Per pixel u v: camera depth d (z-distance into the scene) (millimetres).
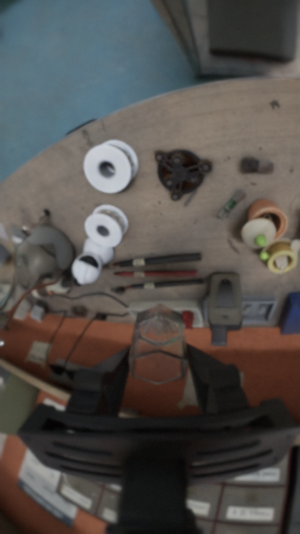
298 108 143
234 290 336
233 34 321
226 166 230
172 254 381
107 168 258
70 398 94
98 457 65
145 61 585
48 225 385
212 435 62
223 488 194
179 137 213
